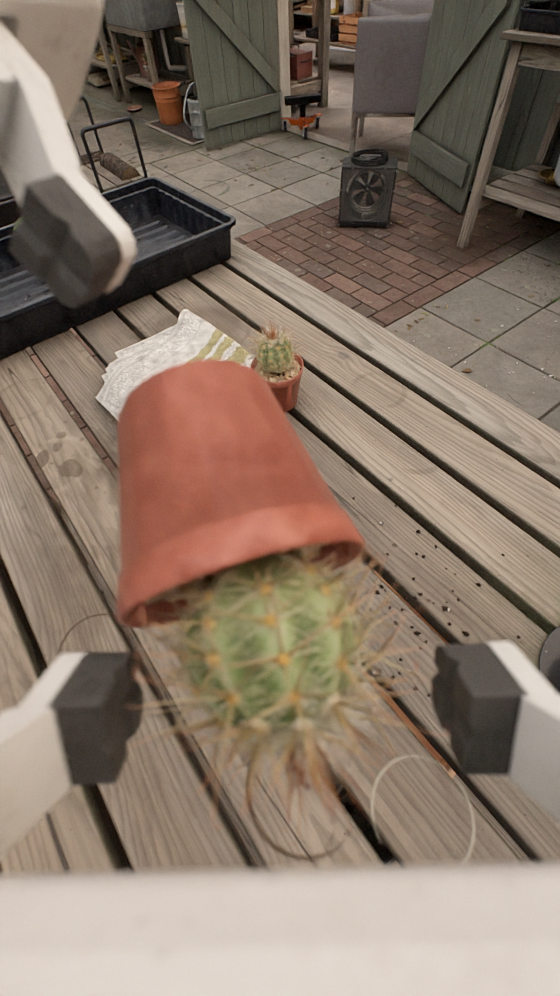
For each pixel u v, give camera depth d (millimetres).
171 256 647
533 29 1653
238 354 504
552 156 2285
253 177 3076
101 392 519
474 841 267
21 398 538
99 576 988
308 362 552
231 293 658
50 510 434
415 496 420
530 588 360
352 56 5184
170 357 517
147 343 556
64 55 102
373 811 278
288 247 2421
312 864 264
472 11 2079
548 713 67
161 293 669
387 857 556
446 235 2405
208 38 2979
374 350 558
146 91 4701
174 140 3651
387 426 488
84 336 612
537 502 409
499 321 1912
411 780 287
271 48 3228
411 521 404
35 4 87
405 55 2577
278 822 277
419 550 386
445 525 400
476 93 2182
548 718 67
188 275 689
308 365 554
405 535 396
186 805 285
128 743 308
